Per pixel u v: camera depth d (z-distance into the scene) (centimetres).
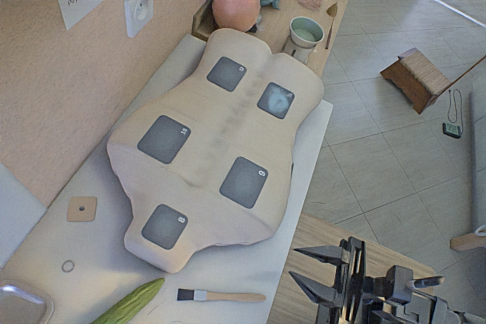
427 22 296.2
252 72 74.5
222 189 55.9
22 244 54.6
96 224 59.3
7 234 25.3
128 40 60.0
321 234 87.6
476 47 299.4
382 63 247.4
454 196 202.6
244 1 82.6
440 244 182.4
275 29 102.2
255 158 61.0
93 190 62.0
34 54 38.9
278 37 100.7
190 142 59.2
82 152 62.7
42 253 54.8
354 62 238.6
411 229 181.9
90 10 45.3
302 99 74.7
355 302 48.4
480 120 222.1
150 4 59.5
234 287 60.7
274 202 58.4
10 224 25.1
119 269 56.9
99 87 57.7
